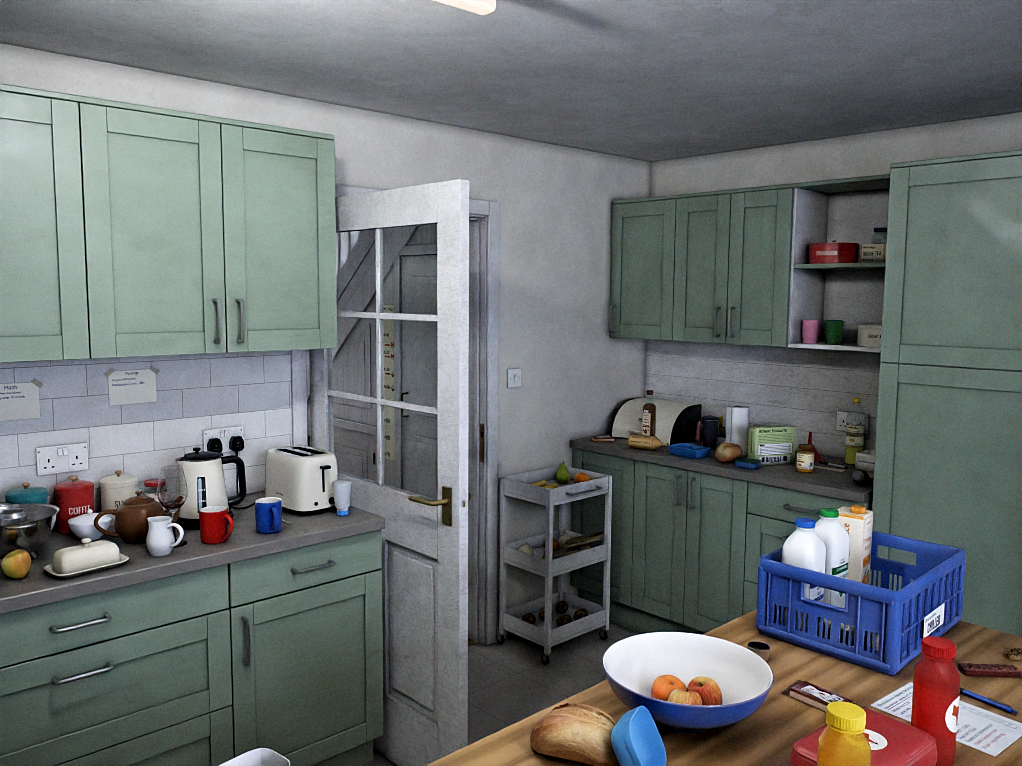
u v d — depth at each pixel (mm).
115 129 2337
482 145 3668
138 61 2588
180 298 2506
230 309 2608
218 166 2545
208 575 2357
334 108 3158
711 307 3896
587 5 2055
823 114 3267
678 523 3775
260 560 2463
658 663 1558
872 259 3445
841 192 3712
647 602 3936
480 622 3926
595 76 2724
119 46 2431
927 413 2971
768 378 4044
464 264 2490
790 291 3615
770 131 3613
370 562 2733
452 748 2661
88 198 2304
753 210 3706
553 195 3993
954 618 1851
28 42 2399
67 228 2274
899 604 1597
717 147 4014
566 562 3733
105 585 2148
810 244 3584
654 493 3872
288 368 3107
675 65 2586
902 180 2975
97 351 2352
